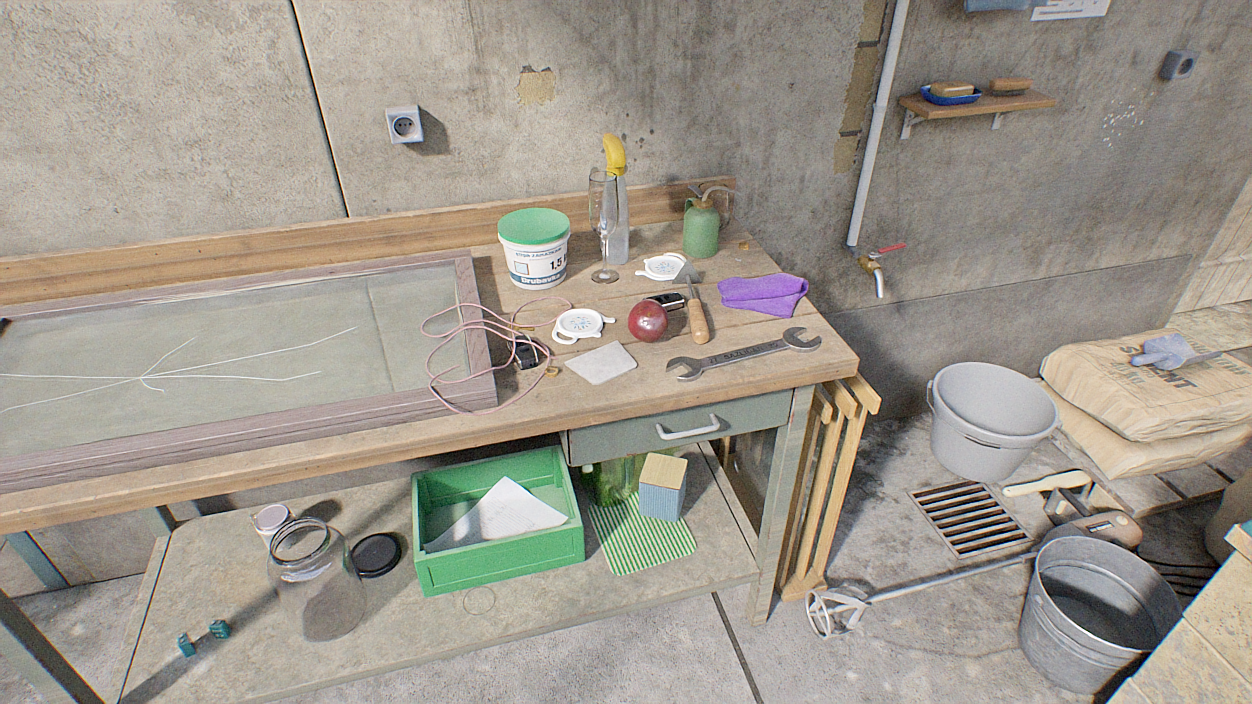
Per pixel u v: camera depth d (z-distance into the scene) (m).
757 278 1.383
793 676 1.614
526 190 1.516
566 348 1.219
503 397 1.114
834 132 1.637
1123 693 1.409
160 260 1.356
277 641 1.449
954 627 1.714
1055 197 1.945
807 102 1.574
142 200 1.322
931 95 1.560
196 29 1.189
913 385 2.240
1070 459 2.170
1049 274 2.122
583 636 1.696
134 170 1.289
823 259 1.851
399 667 1.430
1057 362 2.085
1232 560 1.160
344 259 1.455
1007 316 2.168
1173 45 1.752
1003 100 1.599
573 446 1.189
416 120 1.334
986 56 1.628
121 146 1.261
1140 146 1.919
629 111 1.475
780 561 1.741
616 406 1.108
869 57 1.551
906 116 1.658
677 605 1.763
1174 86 1.829
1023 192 1.902
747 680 1.610
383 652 1.430
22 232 1.299
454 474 1.666
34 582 1.814
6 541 1.921
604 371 1.158
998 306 2.129
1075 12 1.622
